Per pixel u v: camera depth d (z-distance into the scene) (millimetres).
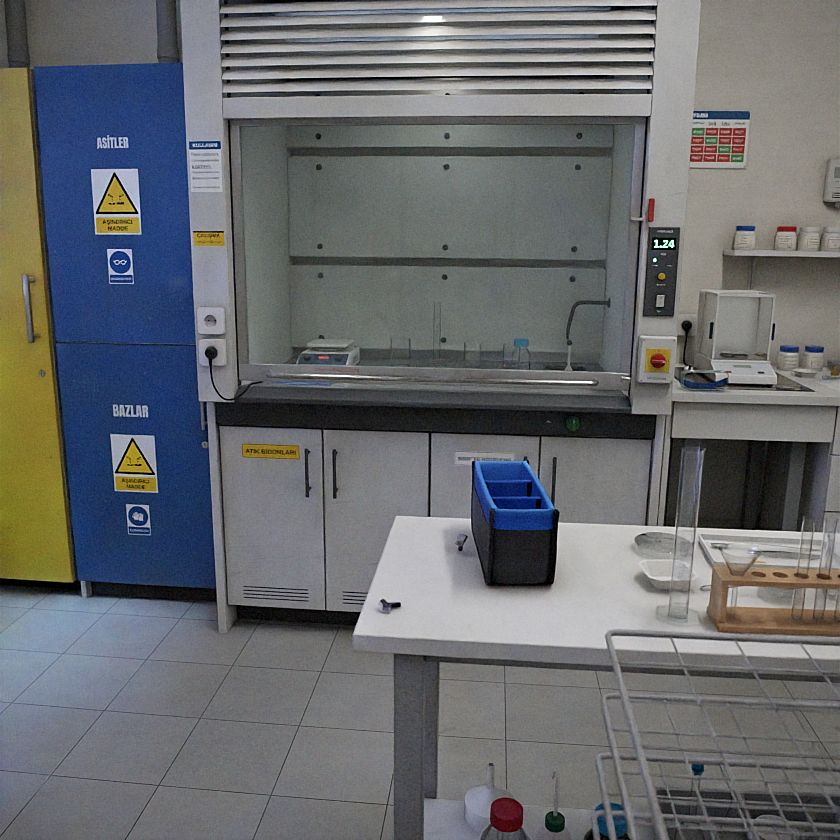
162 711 2346
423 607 1156
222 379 2536
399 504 2666
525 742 2219
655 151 2256
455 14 2242
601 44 2214
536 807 1536
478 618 1124
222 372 2531
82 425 2896
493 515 1185
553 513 1190
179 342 2789
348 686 2493
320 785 2034
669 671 1105
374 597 1187
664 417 2490
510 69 2258
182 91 2600
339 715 2339
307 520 2712
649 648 1042
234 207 2460
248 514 2729
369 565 2725
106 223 2722
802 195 3039
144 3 3129
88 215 2723
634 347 2405
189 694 2437
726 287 3144
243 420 2639
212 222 2429
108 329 2806
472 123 2336
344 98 2311
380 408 2582
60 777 2045
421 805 1183
